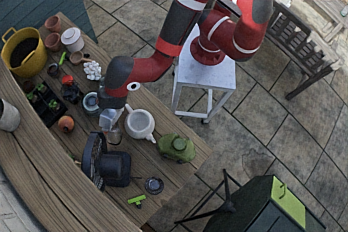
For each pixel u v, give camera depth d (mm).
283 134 1910
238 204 1042
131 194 895
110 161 665
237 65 2100
